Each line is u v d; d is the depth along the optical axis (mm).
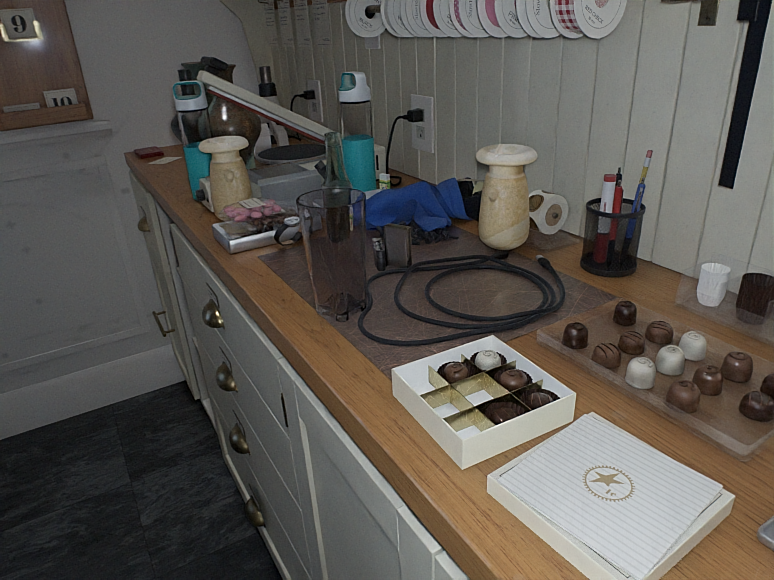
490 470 495
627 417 548
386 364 652
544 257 911
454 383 575
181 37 1855
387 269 895
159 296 2105
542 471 461
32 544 1577
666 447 508
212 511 1662
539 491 442
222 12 1890
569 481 449
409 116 1271
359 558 728
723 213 751
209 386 1520
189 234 1156
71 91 1717
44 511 1687
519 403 544
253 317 850
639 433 527
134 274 2048
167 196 1360
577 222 979
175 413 2096
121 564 1506
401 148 1413
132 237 2004
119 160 1893
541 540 426
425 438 537
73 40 1695
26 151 1747
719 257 772
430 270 881
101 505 1701
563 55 910
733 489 459
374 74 1431
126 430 2019
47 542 1581
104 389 2134
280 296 831
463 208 1103
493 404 548
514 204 875
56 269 1913
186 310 1816
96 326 2050
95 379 2103
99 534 1601
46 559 1529
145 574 1475
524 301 774
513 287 815
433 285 834
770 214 698
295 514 971
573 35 788
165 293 1963
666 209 823
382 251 876
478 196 1058
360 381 627
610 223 809
